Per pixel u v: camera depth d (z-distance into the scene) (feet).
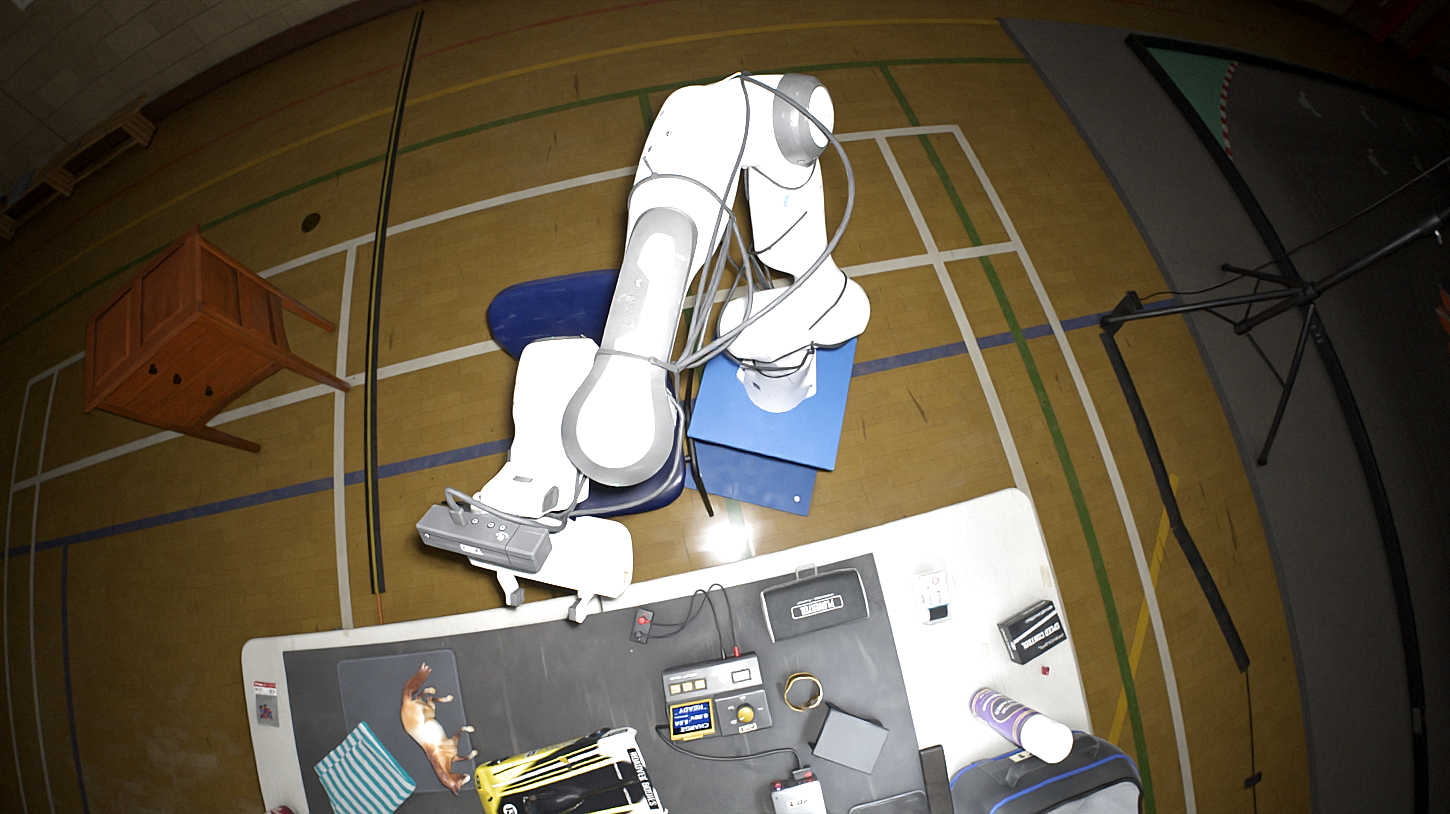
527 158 6.949
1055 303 6.281
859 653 2.793
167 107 7.793
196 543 5.117
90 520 5.092
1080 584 5.161
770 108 1.627
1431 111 9.914
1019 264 6.457
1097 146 7.260
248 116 7.633
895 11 8.231
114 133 7.484
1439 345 6.367
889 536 3.018
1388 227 7.349
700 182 1.480
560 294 3.454
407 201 6.740
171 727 4.301
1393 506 5.297
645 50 7.721
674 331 1.387
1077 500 5.462
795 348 2.555
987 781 2.256
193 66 7.372
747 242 6.478
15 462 5.286
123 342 3.337
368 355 5.931
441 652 2.740
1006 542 3.002
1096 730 4.629
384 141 7.164
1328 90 8.984
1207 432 5.731
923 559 2.974
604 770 2.289
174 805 3.942
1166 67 8.221
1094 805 2.320
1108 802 2.216
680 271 1.381
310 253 6.488
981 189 6.852
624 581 1.665
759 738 2.642
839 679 2.747
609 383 1.321
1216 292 6.427
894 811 2.458
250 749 4.355
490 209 6.659
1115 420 5.777
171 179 7.214
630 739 2.294
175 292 3.492
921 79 7.588
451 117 7.282
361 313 6.158
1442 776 3.612
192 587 4.931
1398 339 6.342
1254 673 4.698
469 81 7.561
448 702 2.647
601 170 6.857
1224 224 6.886
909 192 6.785
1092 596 5.114
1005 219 6.688
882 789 2.539
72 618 4.578
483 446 5.616
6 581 4.577
